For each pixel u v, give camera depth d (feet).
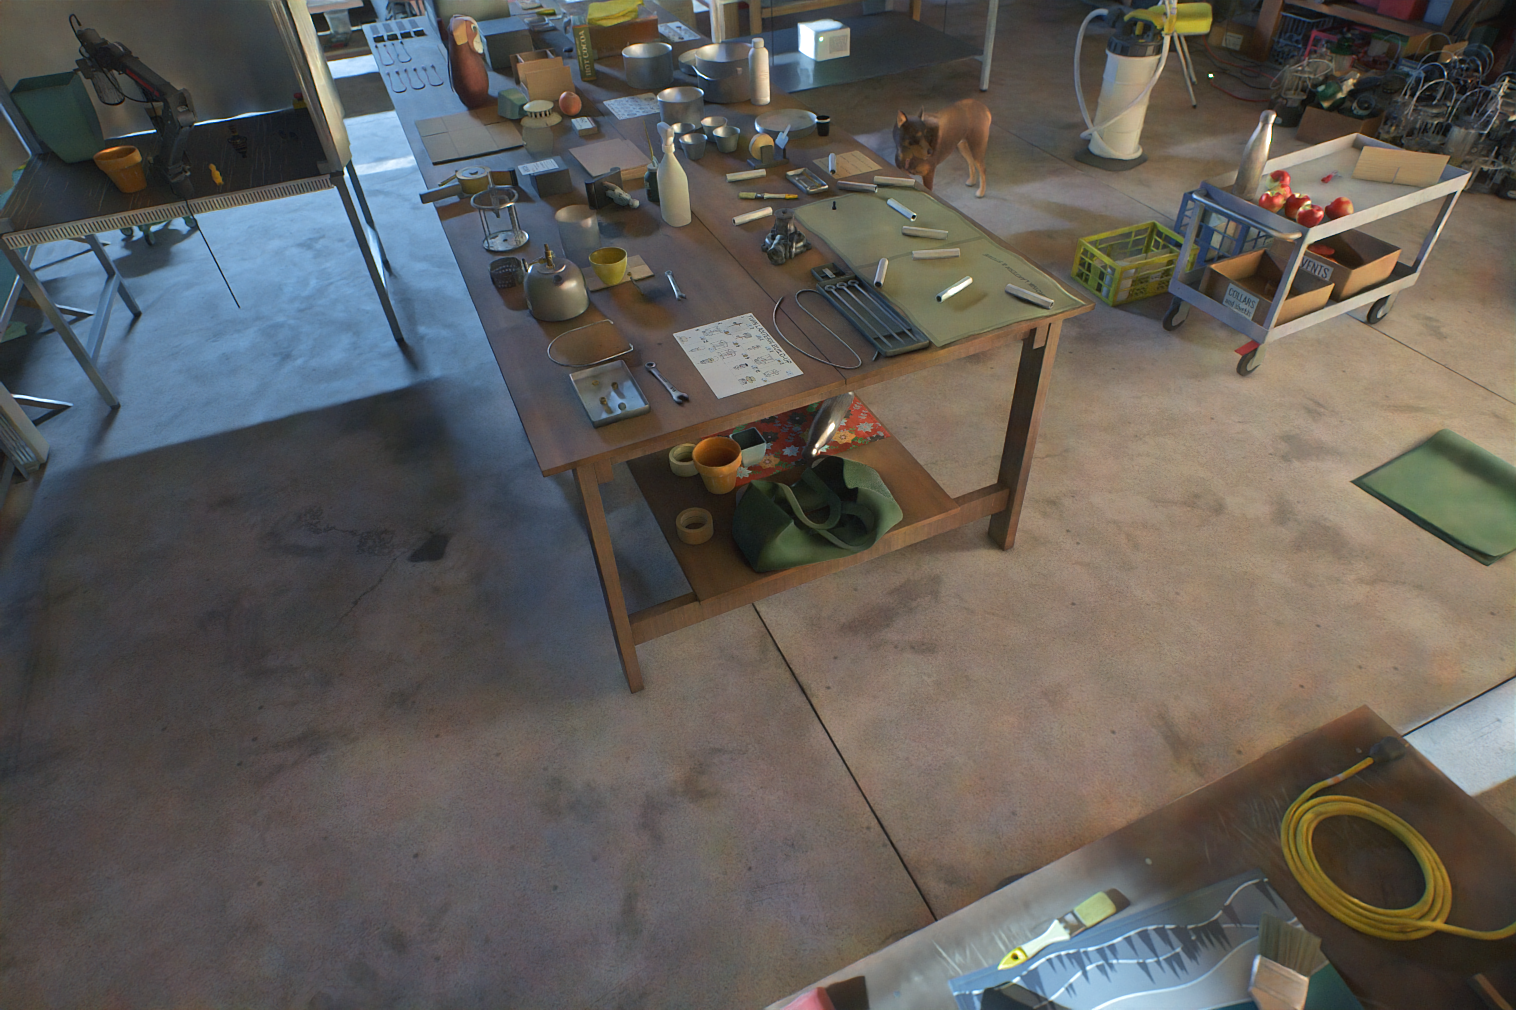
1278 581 8.565
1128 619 8.303
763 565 7.655
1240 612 8.307
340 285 13.790
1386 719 7.410
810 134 10.062
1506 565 8.589
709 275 7.746
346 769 7.486
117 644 8.611
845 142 9.843
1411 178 10.552
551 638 8.433
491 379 11.698
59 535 9.808
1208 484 9.614
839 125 17.847
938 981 3.661
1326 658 7.885
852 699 7.783
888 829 6.890
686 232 8.379
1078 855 4.024
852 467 8.181
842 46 18.545
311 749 7.645
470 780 7.359
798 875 6.654
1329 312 10.808
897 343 6.790
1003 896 3.903
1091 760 7.249
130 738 7.808
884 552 8.316
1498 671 7.709
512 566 9.157
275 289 13.785
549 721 7.750
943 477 9.884
